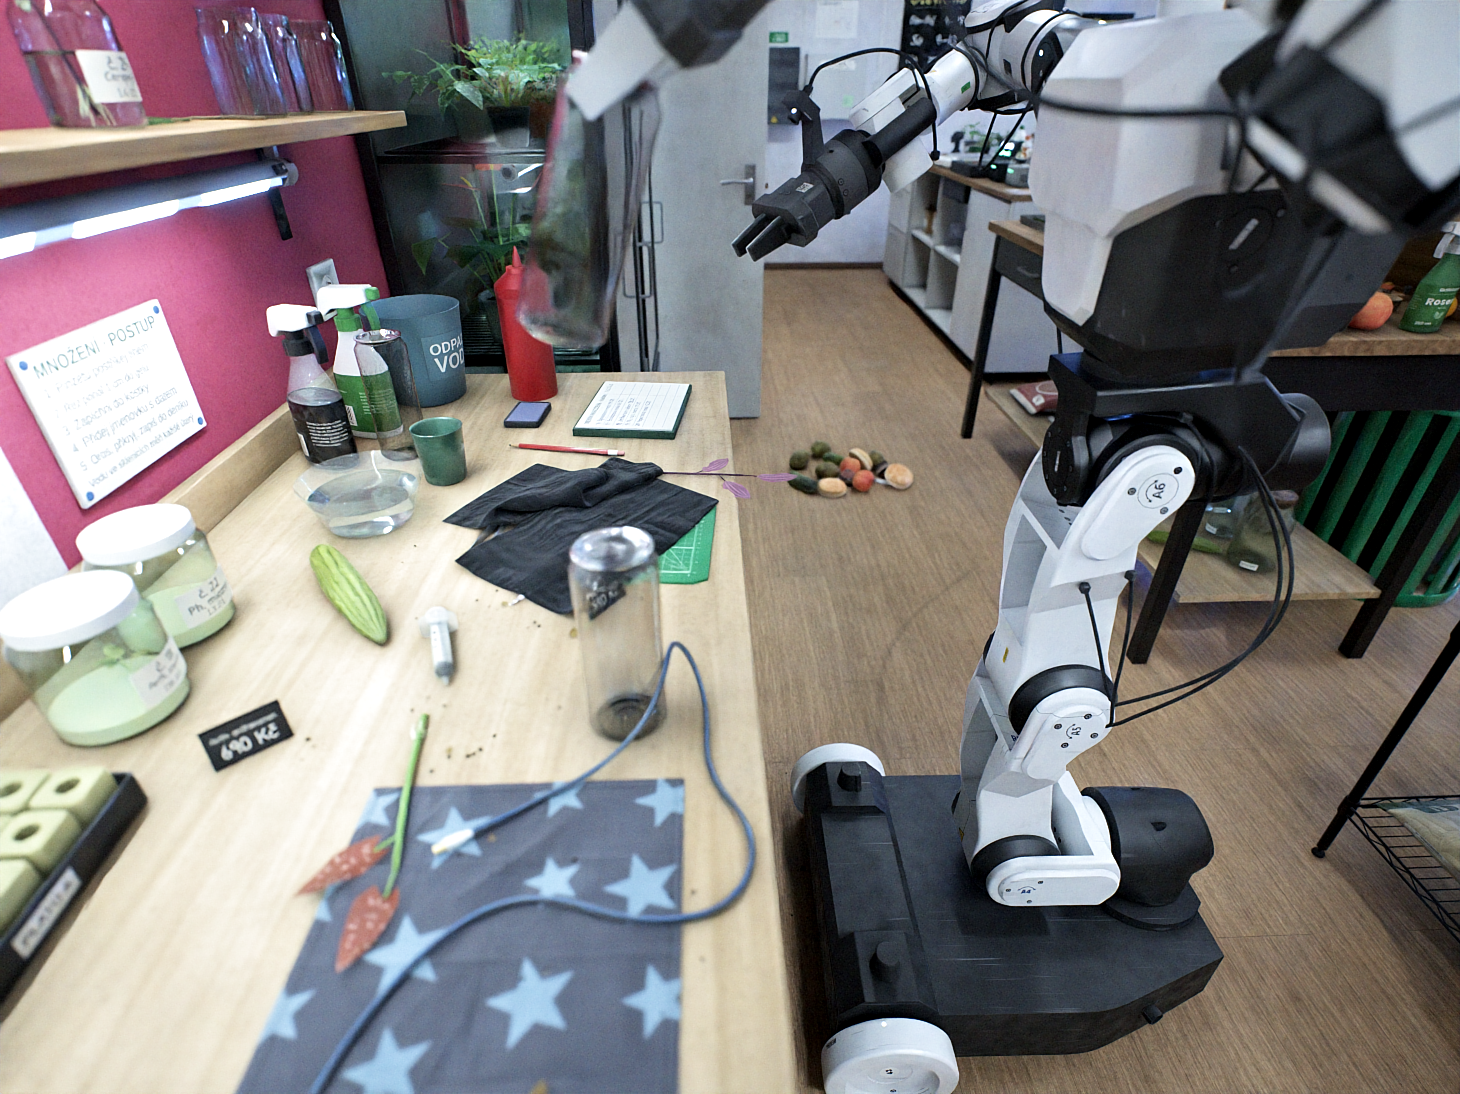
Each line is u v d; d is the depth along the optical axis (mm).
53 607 571
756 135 2911
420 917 477
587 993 437
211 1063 407
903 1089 1139
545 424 1168
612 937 466
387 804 551
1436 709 1898
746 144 2927
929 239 4858
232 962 454
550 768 582
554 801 554
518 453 1076
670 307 3257
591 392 1289
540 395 1248
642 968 449
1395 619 2217
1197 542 2108
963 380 3992
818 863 1325
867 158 957
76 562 724
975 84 1054
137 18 817
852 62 5467
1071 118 704
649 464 1020
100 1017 427
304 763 586
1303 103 292
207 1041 416
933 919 1242
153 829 534
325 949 459
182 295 880
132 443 790
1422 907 1442
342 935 466
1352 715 1880
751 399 3480
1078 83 685
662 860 512
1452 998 1298
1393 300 1724
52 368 694
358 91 1287
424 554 846
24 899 457
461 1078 400
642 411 1177
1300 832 1586
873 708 1898
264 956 457
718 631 728
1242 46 563
